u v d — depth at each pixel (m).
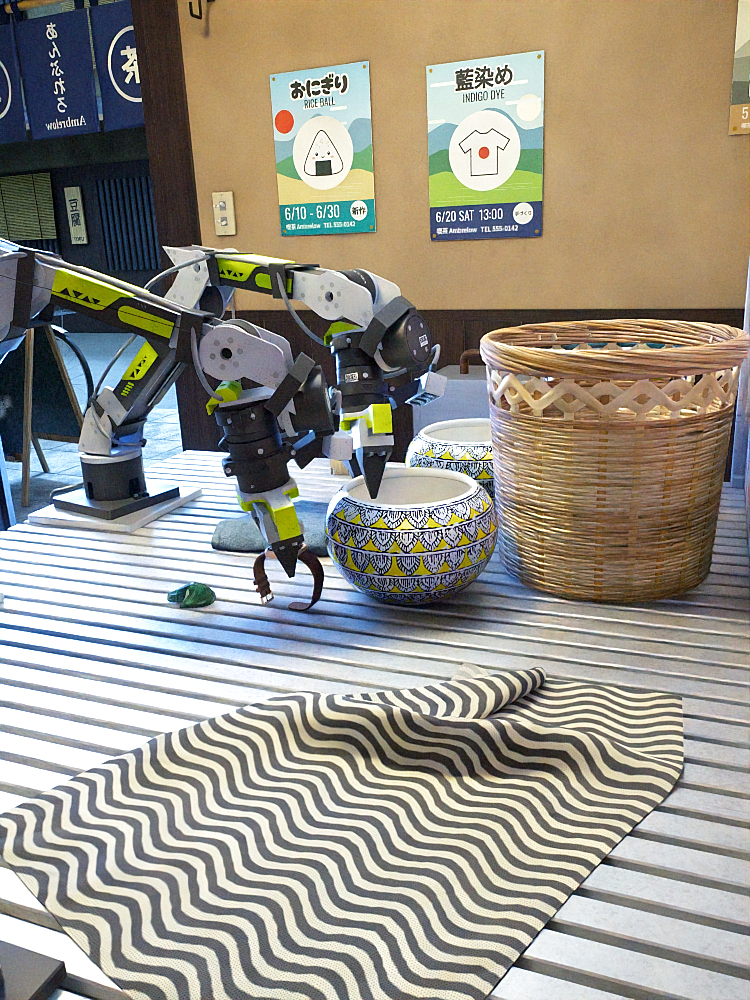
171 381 1.252
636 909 0.533
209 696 0.791
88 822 0.622
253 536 1.146
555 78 2.012
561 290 2.149
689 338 1.041
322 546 1.109
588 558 0.923
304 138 2.321
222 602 0.991
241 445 0.880
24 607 1.003
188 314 0.828
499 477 0.996
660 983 0.471
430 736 0.659
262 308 2.541
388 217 2.290
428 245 2.264
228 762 0.678
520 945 0.499
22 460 3.859
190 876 0.565
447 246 2.243
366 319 0.979
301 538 0.887
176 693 0.805
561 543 0.932
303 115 2.303
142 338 10.575
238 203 2.473
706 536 0.943
